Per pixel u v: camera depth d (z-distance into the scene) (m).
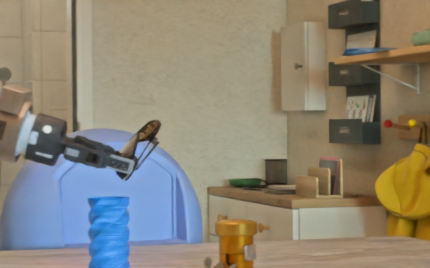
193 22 4.571
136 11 4.512
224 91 4.605
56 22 6.528
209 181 4.591
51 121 1.924
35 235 2.641
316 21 4.369
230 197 4.288
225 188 4.412
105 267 2.116
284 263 2.189
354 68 3.880
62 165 2.678
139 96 4.517
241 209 4.179
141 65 4.518
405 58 3.327
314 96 4.276
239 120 4.621
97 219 2.116
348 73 3.926
